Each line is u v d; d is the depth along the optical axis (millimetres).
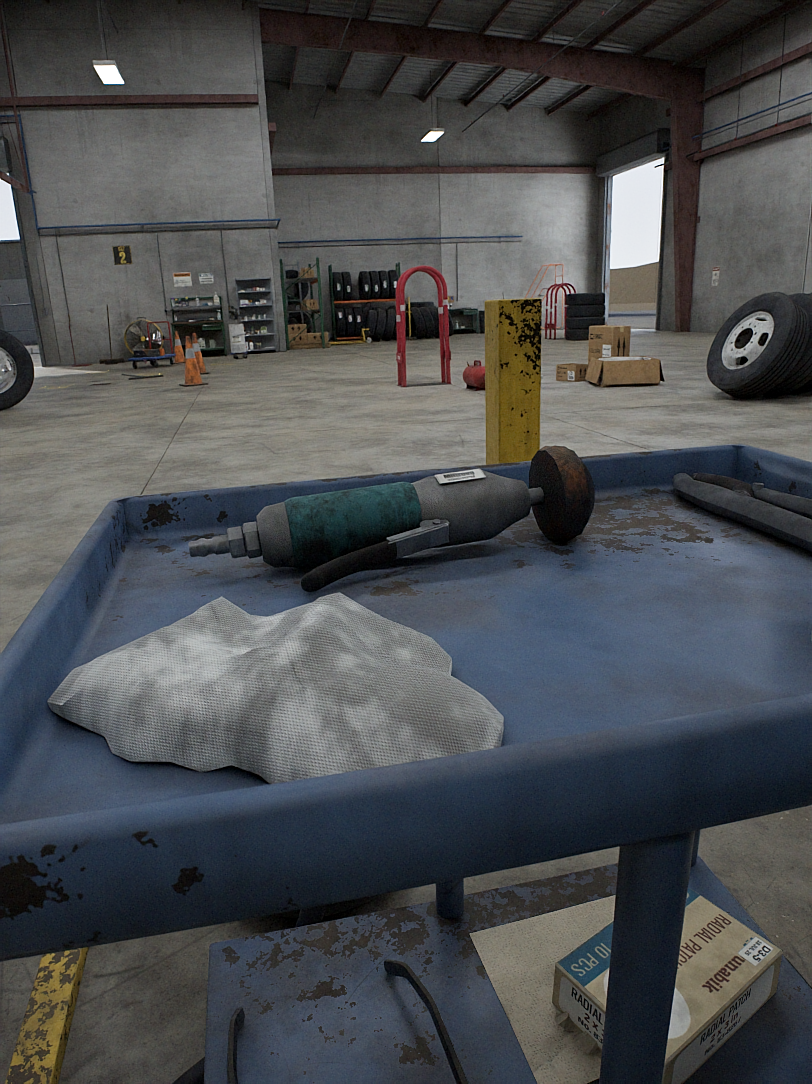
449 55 17828
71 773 254
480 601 388
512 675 309
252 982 592
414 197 24483
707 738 209
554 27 17640
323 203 23948
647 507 549
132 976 1069
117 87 16670
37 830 177
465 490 443
